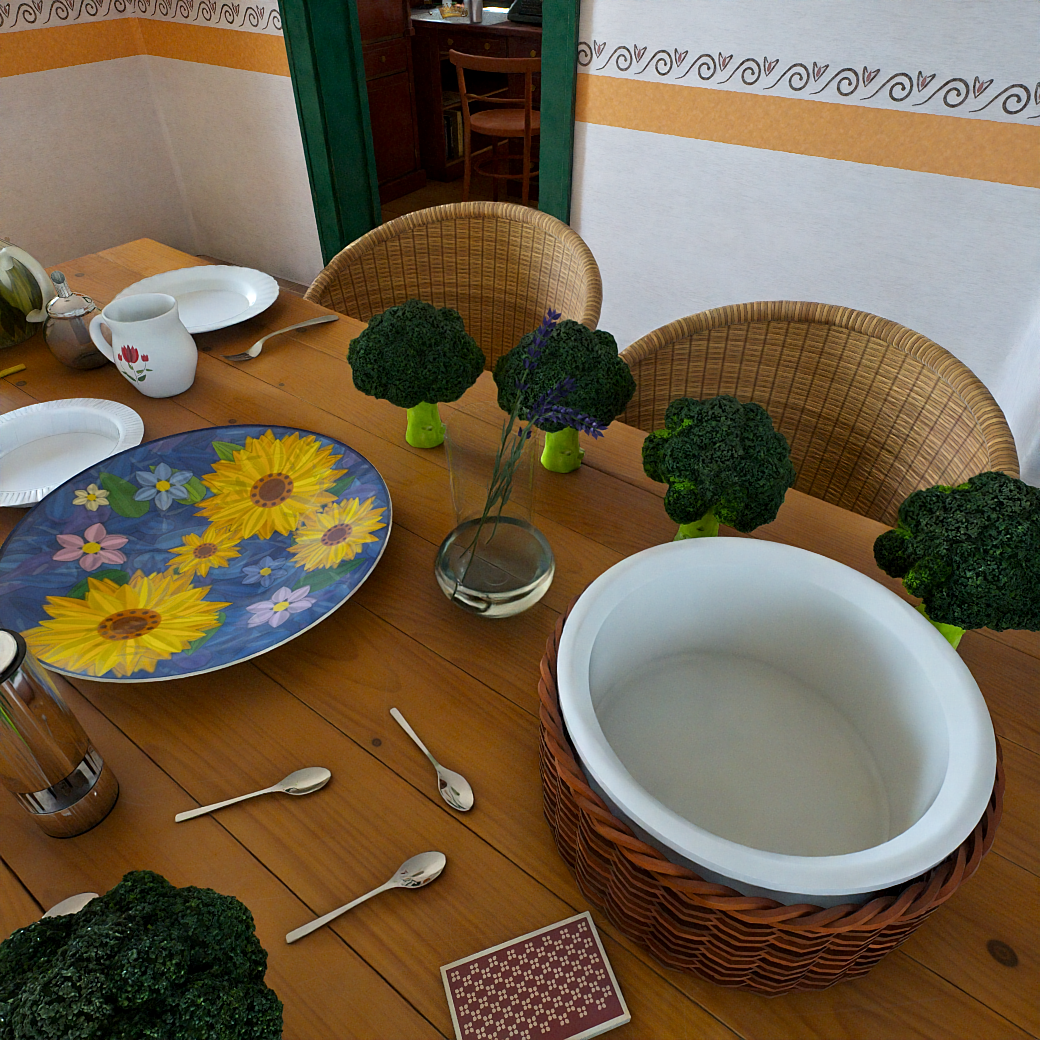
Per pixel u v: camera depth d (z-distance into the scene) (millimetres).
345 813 541
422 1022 443
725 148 1941
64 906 490
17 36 2509
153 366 929
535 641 664
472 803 542
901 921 398
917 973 464
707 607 594
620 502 814
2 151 2585
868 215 1851
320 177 2708
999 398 1883
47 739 471
